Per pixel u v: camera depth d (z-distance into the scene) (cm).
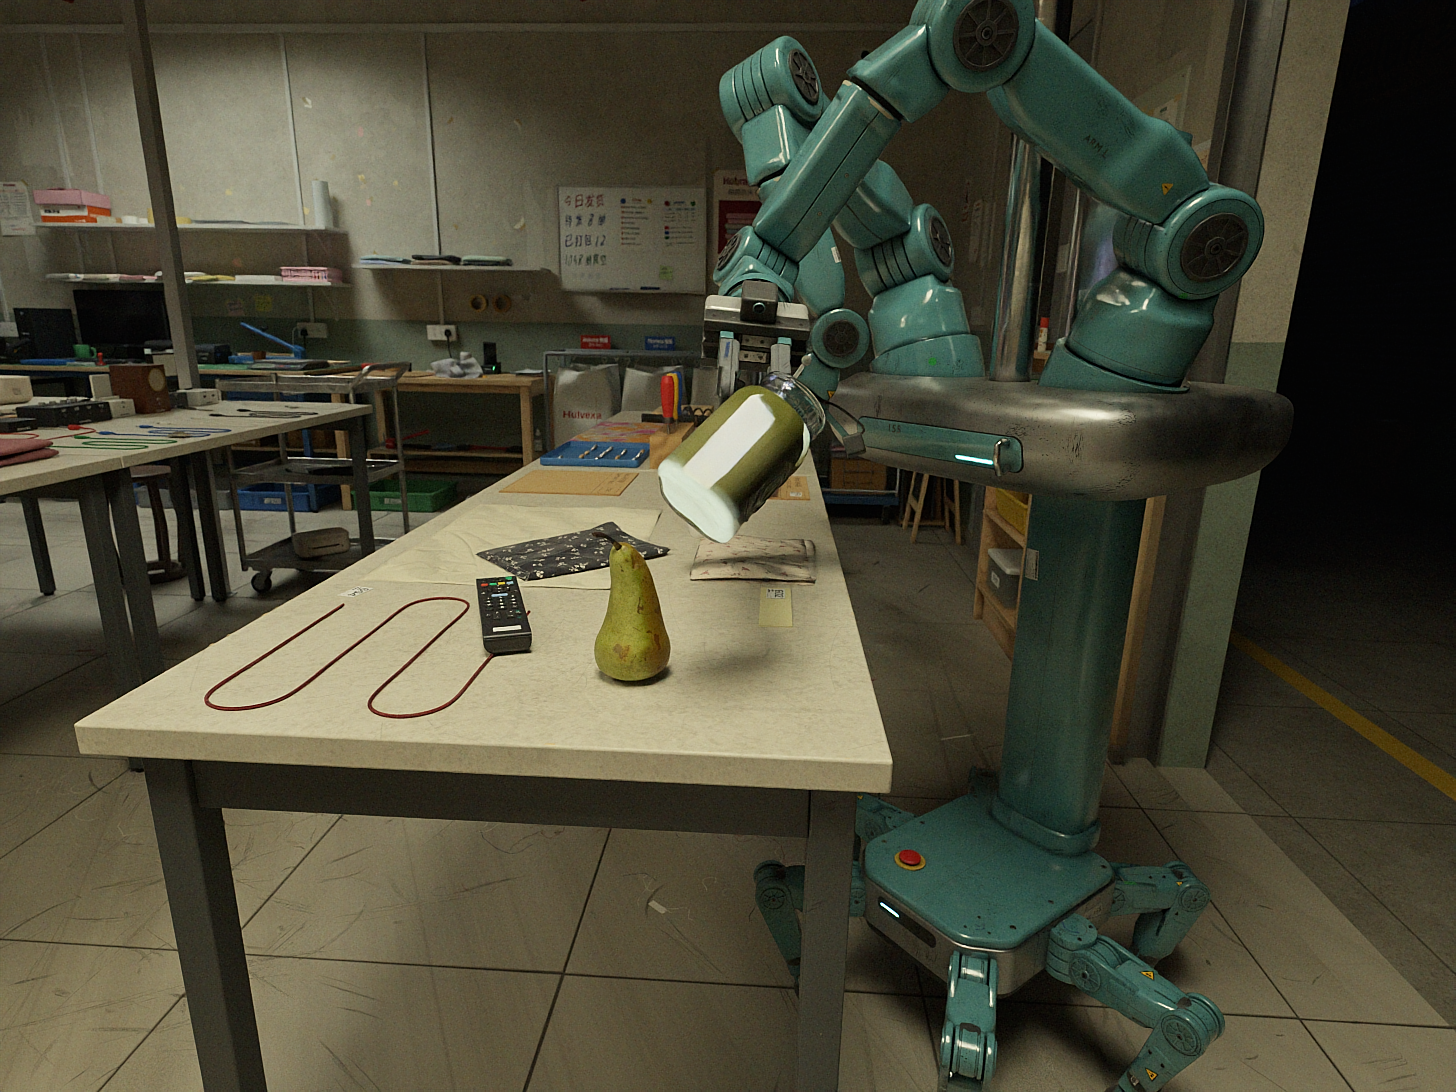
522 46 456.6
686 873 167.1
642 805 67.2
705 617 90.8
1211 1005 105.6
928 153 458.3
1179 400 87.7
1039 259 101.0
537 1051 126.2
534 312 493.8
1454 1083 123.4
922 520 459.6
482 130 469.1
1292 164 173.7
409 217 483.9
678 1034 129.5
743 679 75.2
